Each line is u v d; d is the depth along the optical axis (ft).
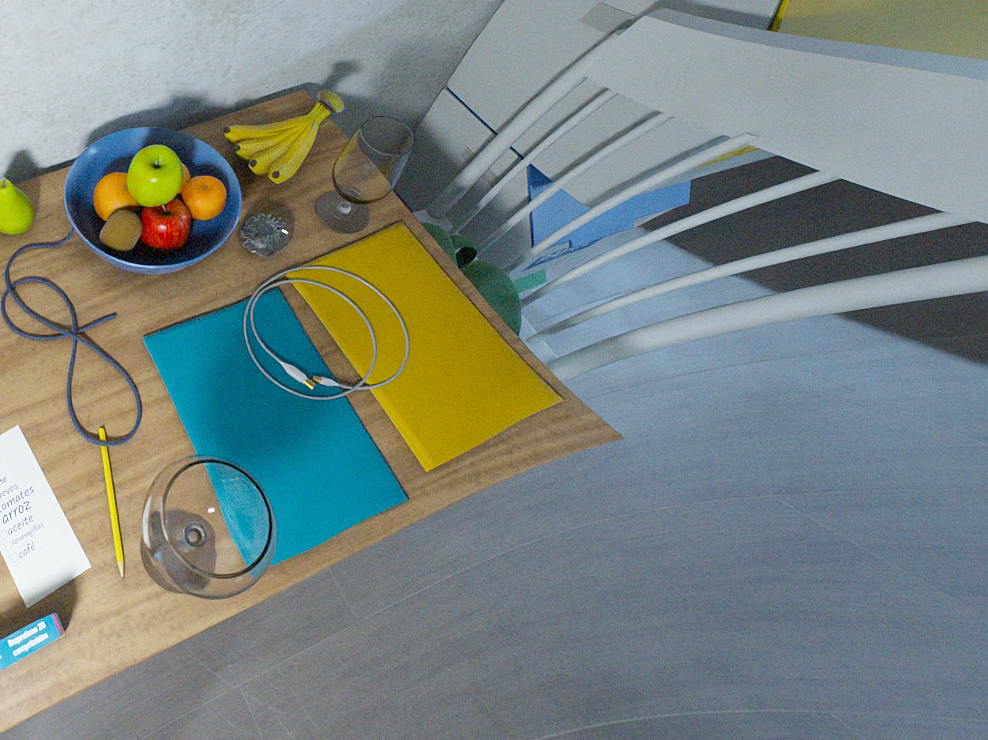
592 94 3.275
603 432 2.353
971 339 5.257
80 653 1.983
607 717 3.990
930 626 4.400
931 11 2.966
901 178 2.639
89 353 2.538
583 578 4.299
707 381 5.032
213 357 2.503
